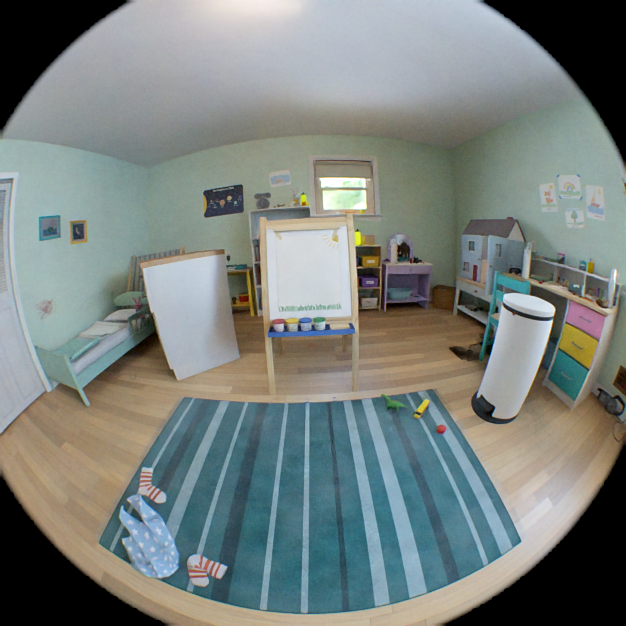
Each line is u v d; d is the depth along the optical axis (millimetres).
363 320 2596
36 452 396
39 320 1021
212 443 977
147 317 2059
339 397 1351
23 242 759
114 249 2172
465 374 1367
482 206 2124
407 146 2510
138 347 2055
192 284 1510
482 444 759
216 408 1255
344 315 1363
